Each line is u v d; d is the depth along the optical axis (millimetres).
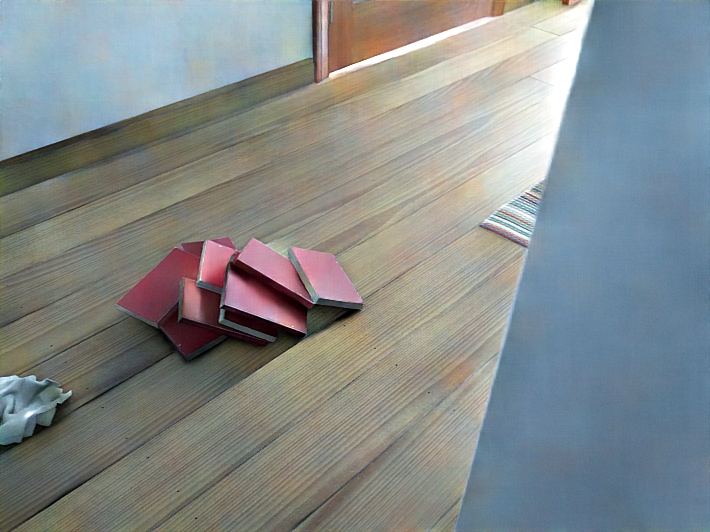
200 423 1121
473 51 2489
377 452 1088
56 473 1037
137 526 973
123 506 997
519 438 547
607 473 475
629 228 380
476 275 1454
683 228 352
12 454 1061
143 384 1183
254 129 1947
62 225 1546
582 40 359
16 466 1045
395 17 2370
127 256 1464
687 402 393
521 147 1917
